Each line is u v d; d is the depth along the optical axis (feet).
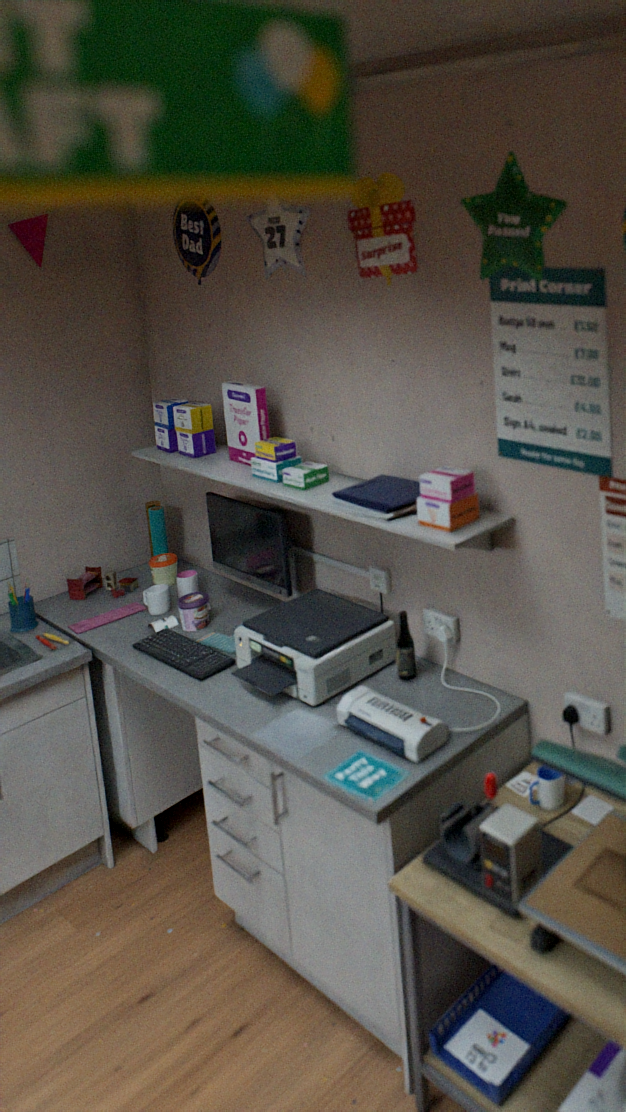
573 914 6.590
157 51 2.652
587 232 7.782
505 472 8.828
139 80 2.614
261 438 10.705
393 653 9.918
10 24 2.335
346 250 9.826
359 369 9.992
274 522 10.559
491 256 8.447
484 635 9.368
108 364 12.486
